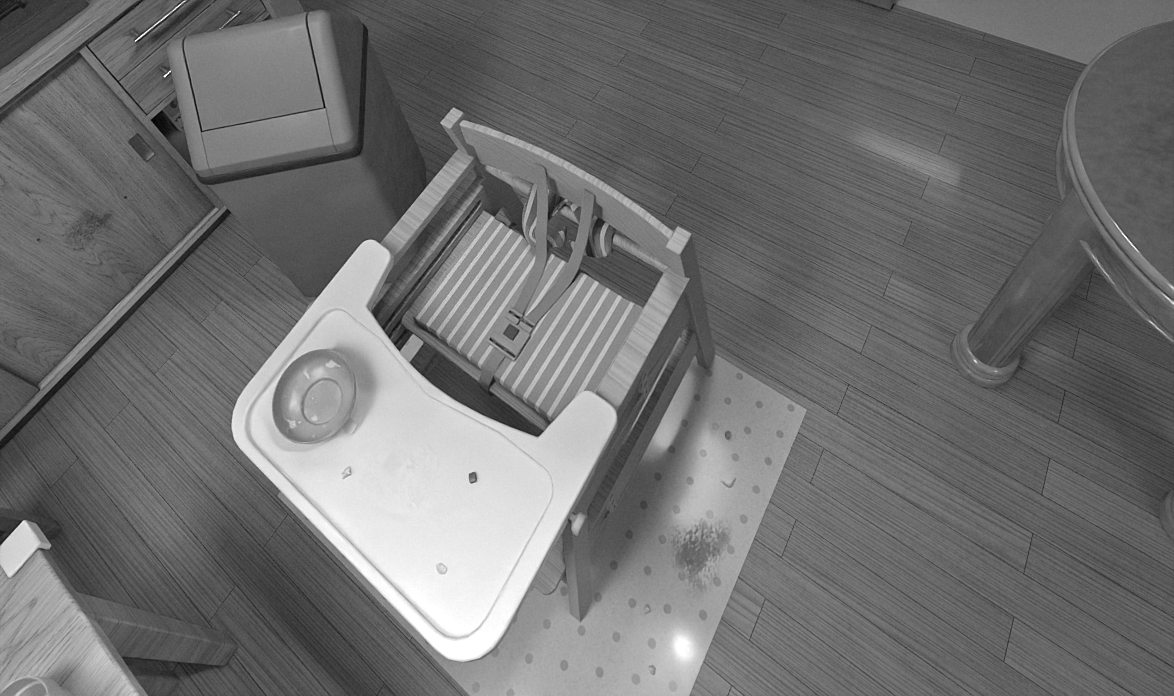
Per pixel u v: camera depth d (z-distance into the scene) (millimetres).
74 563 1660
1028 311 1377
